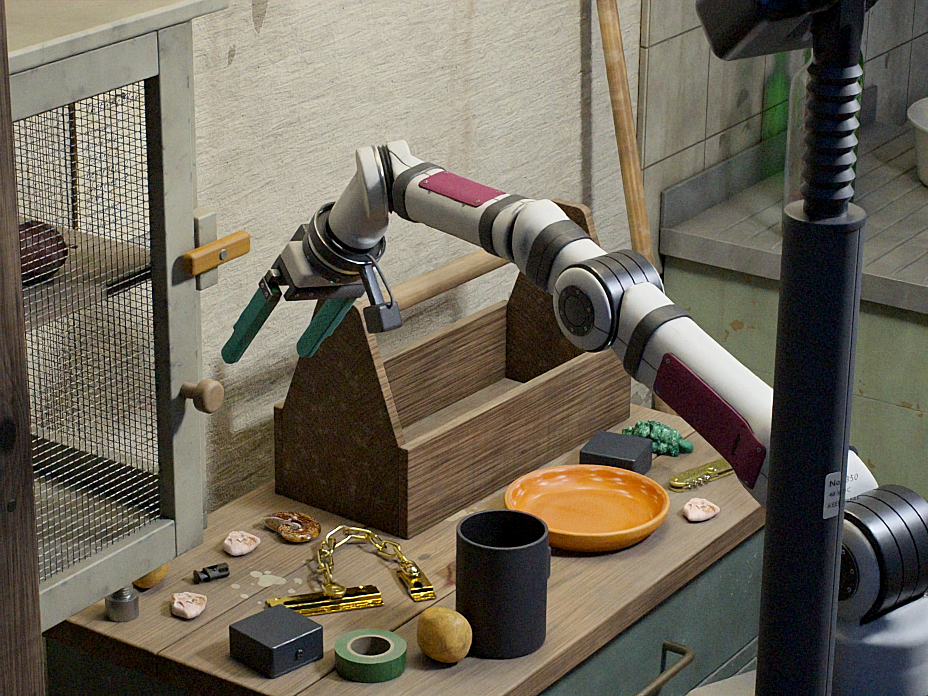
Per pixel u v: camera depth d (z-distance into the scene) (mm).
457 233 2035
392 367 2558
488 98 2728
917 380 2965
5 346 1496
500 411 2449
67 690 2265
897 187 3272
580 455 2498
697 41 3075
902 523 1746
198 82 2309
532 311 2680
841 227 1570
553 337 2672
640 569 2321
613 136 2974
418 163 2099
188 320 1919
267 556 2338
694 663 2455
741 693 1798
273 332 2493
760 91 3248
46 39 1714
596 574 2311
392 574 2306
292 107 2437
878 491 1776
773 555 1666
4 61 1444
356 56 2506
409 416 2603
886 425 3008
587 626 2216
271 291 2192
